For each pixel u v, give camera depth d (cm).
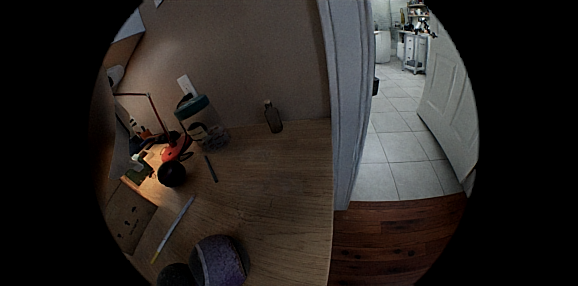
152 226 22.6
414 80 184.5
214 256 11.0
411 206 64.3
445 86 68.3
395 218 63.9
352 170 49.5
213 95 42.3
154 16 23.8
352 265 53.9
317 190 21.7
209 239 13.1
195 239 19.3
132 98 57.2
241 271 11.3
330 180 22.4
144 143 62.8
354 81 27.4
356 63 24.7
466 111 47.5
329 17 19.8
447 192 56.2
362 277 46.9
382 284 39.2
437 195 59.5
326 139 30.5
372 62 23.7
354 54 23.6
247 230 19.3
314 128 35.0
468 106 44.5
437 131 87.3
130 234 17.6
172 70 38.2
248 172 29.3
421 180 72.9
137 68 40.1
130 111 69.3
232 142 41.2
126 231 16.9
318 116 38.3
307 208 19.8
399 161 91.6
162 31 27.9
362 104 30.8
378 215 69.7
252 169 29.7
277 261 14.8
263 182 26.1
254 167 30.0
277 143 34.5
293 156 29.4
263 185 25.5
